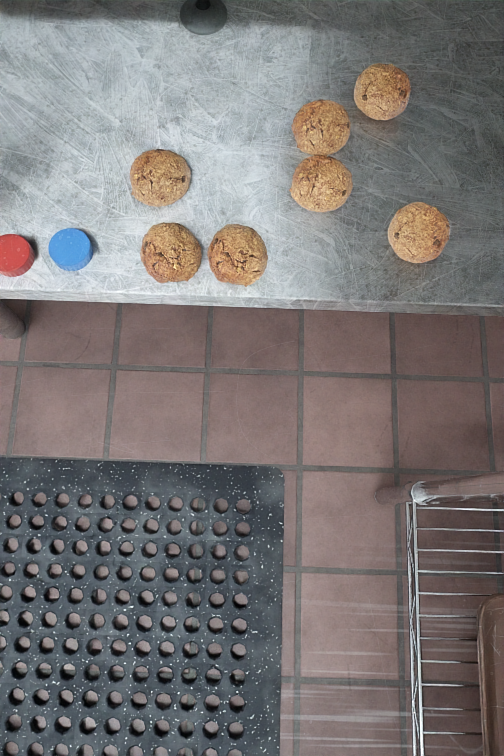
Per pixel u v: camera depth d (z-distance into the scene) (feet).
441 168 2.278
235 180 2.249
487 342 2.967
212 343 2.942
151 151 2.155
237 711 2.509
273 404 2.870
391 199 2.240
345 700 2.550
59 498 2.742
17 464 2.763
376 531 2.729
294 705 2.542
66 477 2.738
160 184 2.136
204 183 2.244
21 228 2.185
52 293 2.156
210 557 2.652
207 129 2.303
